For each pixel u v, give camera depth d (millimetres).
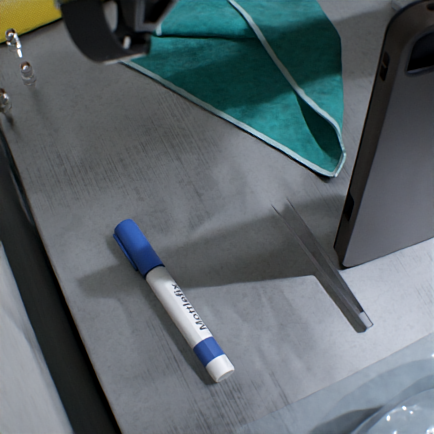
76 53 649
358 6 669
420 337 510
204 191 574
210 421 486
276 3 662
